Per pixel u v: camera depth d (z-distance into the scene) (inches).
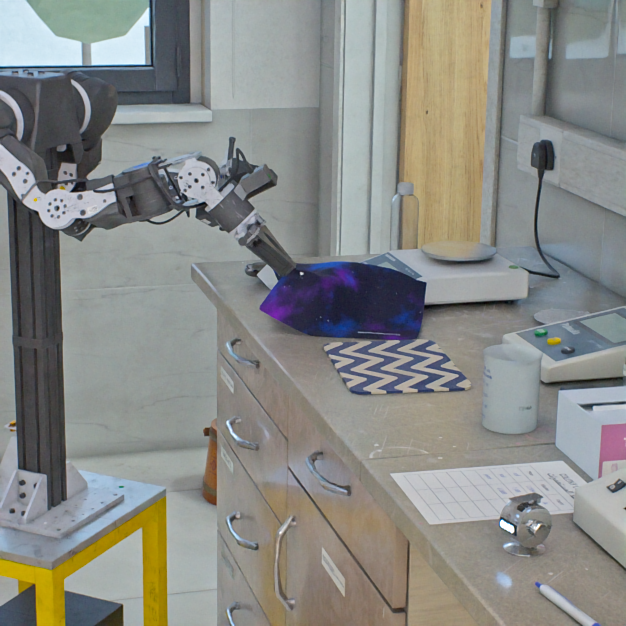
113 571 142.00
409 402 79.38
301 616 91.06
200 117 162.47
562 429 72.64
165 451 171.98
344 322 92.61
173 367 170.10
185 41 165.65
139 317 167.51
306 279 91.84
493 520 64.80
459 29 157.42
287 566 93.62
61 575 101.24
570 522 64.75
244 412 102.47
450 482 68.76
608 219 102.27
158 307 167.79
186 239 166.61
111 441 170.43
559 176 104.74
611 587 58.82
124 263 165.45
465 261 99.94
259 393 97.98
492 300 97.68
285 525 90.97
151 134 162.53
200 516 154.55
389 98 159.10
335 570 83.27
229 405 106.87
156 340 168.73
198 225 166.56
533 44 112.13
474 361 86.41
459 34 157.56
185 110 162.51
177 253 166.75
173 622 132.44
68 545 102.41
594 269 104.70
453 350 88.39
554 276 104.53
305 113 166.49
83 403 168.38
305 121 166.73
